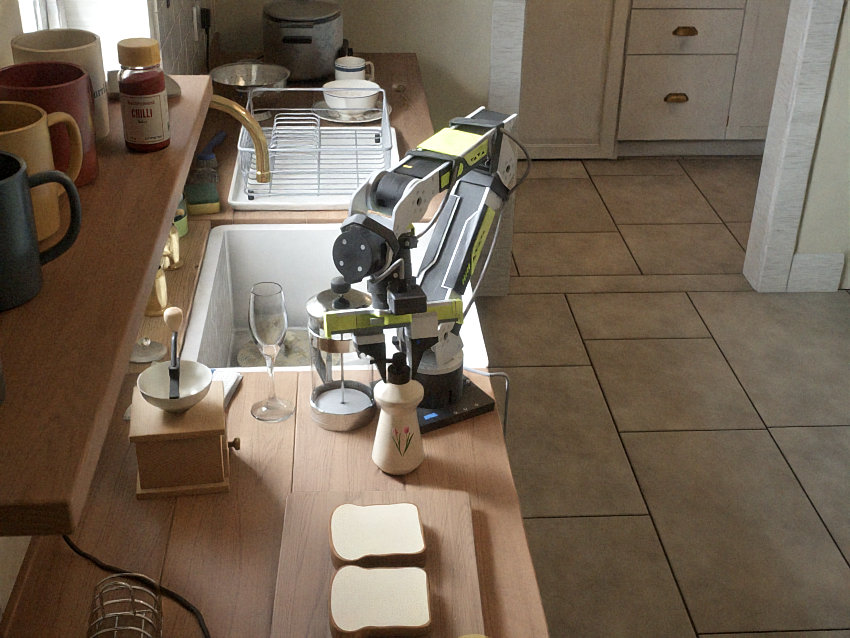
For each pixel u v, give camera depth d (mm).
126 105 1058
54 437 664
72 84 955
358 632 1222
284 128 2738
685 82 5061
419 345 1496
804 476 3097
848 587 2708
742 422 3325
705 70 5041
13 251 781
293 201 2382
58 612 1307
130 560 1387
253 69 2917
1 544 1209
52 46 1110
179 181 1038
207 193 2338
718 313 3923
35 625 1288
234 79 2909
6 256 778
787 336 3789
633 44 4961
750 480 3075
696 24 4937
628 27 4944
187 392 1517
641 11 4893
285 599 1298
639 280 4137
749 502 2990
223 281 2244
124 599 1219
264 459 1577
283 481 1533
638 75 5030
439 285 1622
